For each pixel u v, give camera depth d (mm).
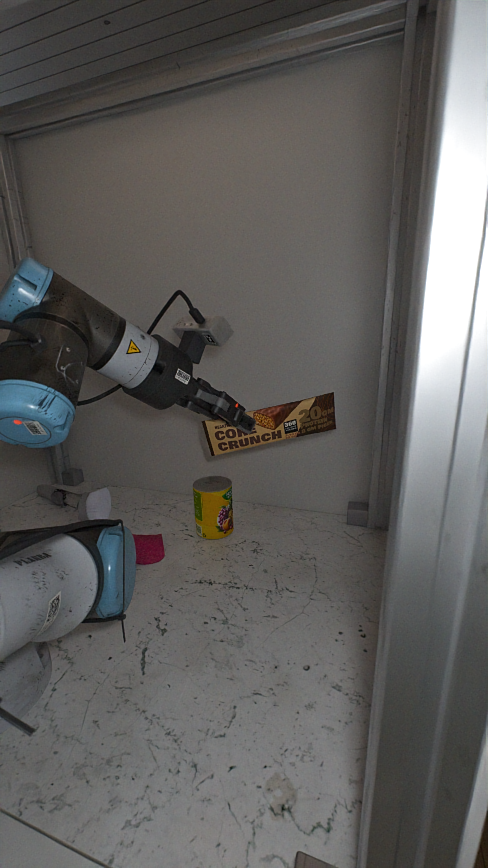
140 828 302
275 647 467
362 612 519
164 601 552
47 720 388
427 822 167
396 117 568
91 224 785
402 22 509
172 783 331
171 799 320
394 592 140
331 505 784
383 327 620
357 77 570
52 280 318
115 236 774
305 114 605
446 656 150
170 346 402
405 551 134
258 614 521
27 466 920
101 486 964
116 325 358
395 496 155
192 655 460
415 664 145
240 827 301
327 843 290
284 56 566
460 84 94
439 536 128
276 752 353
